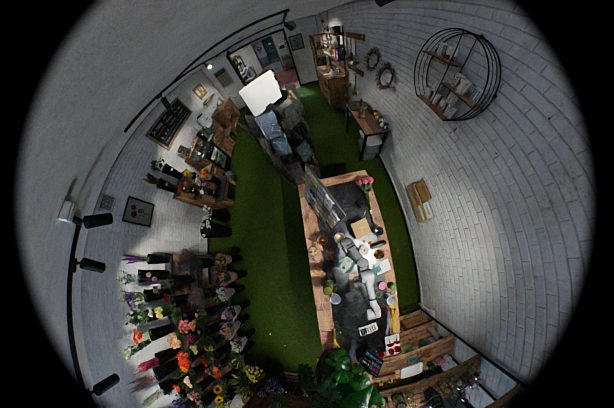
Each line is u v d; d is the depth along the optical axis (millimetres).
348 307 852
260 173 2753
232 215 2592
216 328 1219
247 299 1902
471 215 546
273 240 2171
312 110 3103
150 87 435
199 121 2448
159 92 806
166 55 255
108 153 400
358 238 934
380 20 512
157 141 1467
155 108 1299
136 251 954
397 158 1567
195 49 506
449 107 462
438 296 851
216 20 258
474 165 465
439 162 823
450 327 533
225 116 3195
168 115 1631
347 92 2466
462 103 388
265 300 1828
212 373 811
